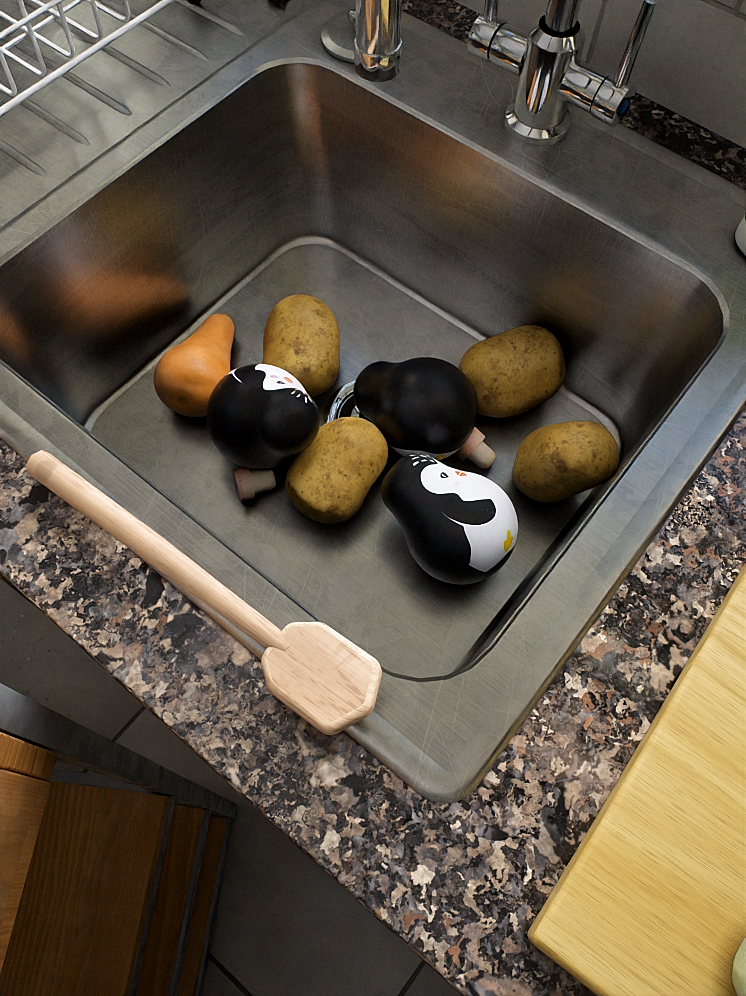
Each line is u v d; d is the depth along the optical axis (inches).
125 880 30.64
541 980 14.76
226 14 27.23
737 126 24.16
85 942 29.69
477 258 27.60
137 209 24.94
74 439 19.54
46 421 19.75
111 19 27.04
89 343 26.60
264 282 31.39
